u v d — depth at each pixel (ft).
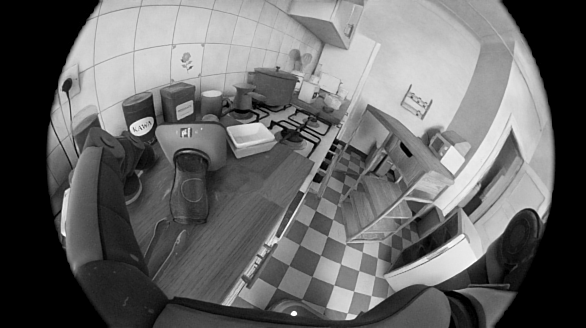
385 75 5.732
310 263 3.162
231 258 0.592
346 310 2.233
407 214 3.336
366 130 7.574
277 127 2.087
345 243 3.870
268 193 1.000
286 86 2.198
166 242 0.478
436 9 2.224
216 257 0.562
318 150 1.953
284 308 1.644
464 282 0.243
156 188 0.659
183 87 1.019
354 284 2.863
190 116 1.235
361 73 4.529
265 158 1.264
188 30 0.908
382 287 2.815
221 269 0.526
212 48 1.403
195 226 0.634
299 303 1.782
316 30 2.971
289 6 1.957
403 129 3.617
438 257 1.828
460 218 1.925
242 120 1.951
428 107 5.266
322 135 2.255
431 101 5.057
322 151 1.966
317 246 3.598
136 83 0.704
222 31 1.337
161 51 0.785
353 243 3.926
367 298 2.530
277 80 2.061
